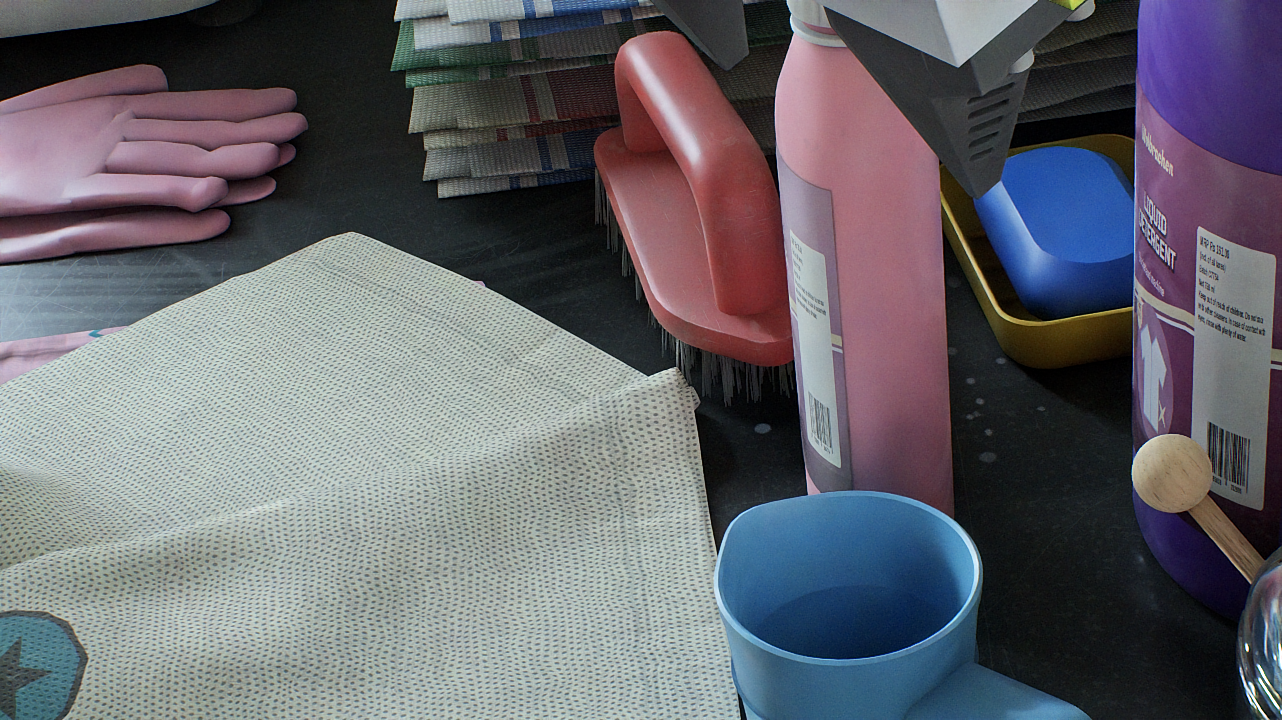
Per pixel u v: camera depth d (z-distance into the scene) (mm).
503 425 786
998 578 699
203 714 677
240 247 906
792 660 584
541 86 921
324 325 848
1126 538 707
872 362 650
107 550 723
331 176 945
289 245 904
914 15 358
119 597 711
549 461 751
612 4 867
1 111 988
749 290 762
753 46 896
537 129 907
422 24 882
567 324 837
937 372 671
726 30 475
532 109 907
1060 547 707
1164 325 640
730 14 474
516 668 685
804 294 653
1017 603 689
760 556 636
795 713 598
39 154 954
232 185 942
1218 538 540
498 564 721
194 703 679
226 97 986
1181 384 641
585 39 901
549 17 876
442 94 934
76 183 931
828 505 637
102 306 882
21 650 695
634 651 686
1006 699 584
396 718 672
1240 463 634
